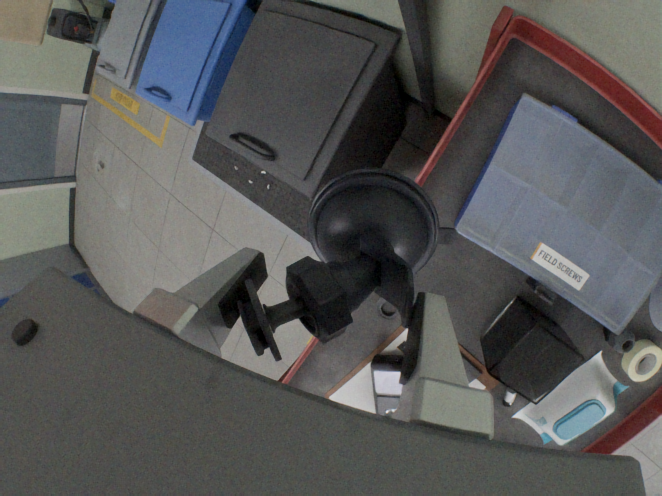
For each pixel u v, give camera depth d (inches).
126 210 73.98
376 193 3.89
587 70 7.07
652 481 29.98
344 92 18.25
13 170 62.14
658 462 29.23
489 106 9.80
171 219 65.26
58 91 61.65
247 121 22.01
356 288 3.31
